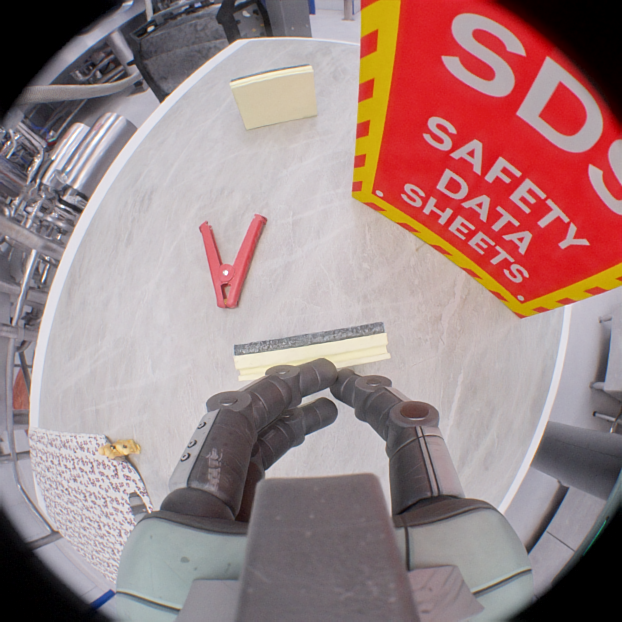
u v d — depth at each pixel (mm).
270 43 402
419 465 67
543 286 189
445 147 153
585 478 280
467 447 247
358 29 1462
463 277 279
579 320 922
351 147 319
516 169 122
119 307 311
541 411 241
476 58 70
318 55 373
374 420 109
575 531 390
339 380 141
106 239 334
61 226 784
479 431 249
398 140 177
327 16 1580
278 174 319
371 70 124
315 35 1460
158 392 287
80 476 273
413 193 227
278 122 336
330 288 290
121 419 286
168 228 322
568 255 136
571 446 393
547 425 561
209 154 338
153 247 319
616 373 627
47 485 273
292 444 118
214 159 335
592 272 122
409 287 283
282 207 310
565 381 886
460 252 255
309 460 262
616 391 597
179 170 339
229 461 65
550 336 255
